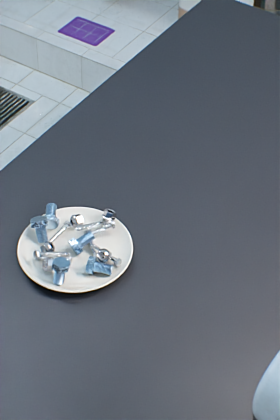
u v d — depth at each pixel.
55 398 1.292
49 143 1.713
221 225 1.560
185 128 1.755
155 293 1.444
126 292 1.445
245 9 2.088
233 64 1.919
